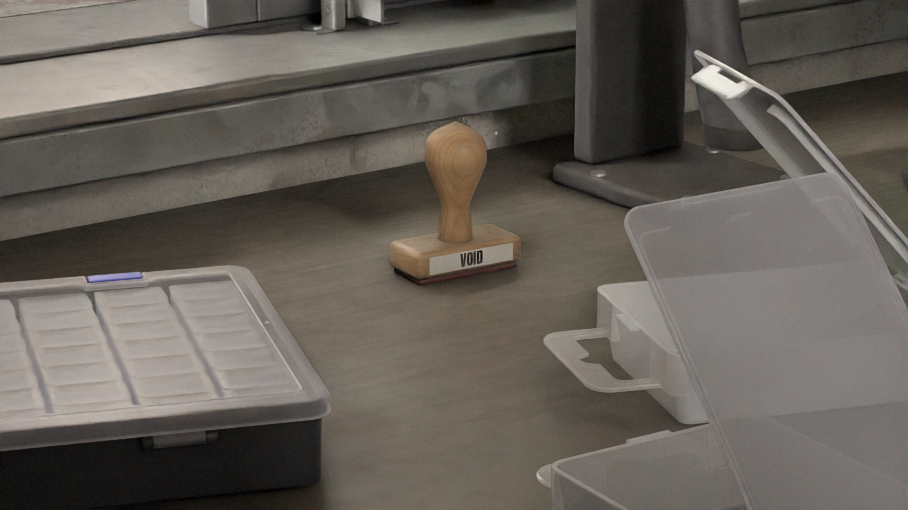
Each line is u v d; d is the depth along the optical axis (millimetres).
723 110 1278
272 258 1216
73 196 1275
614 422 996
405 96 1350
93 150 1238
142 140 1254
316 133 1320
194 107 1274
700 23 1279
